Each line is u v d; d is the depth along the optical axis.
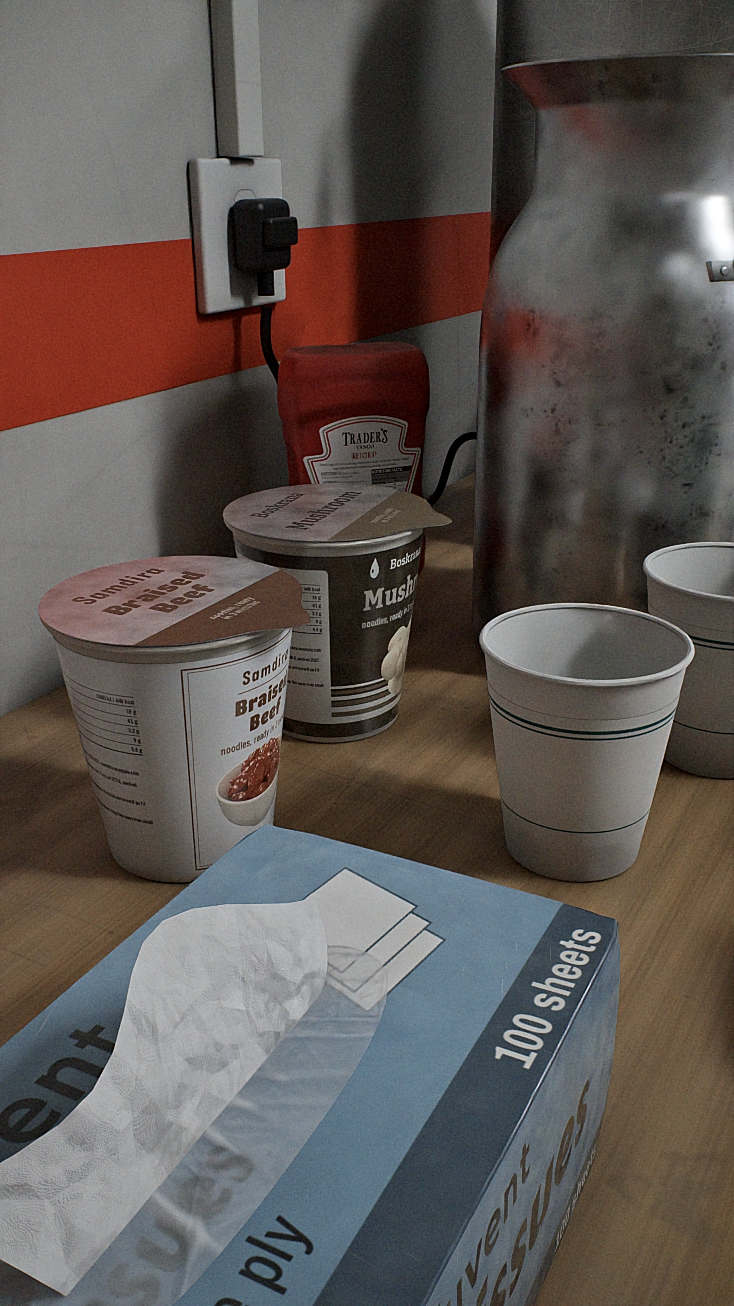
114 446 0.638
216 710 0.417
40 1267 0.200
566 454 0.571
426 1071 0.254
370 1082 0.251
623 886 0.448
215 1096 0.241
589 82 0.522
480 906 0.310
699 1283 0.289
